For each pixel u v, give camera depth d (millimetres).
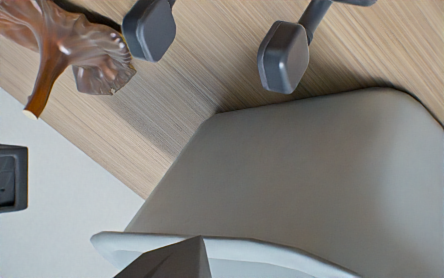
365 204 285
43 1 383
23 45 432
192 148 398
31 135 563
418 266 293
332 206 284
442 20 273
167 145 496
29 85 515
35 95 392
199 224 333
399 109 310
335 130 315
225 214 325
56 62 399
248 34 338
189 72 394
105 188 604
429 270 298
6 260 546
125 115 484
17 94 541
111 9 374
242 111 392
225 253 293
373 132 304
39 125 568
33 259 560
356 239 276
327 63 330
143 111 465
